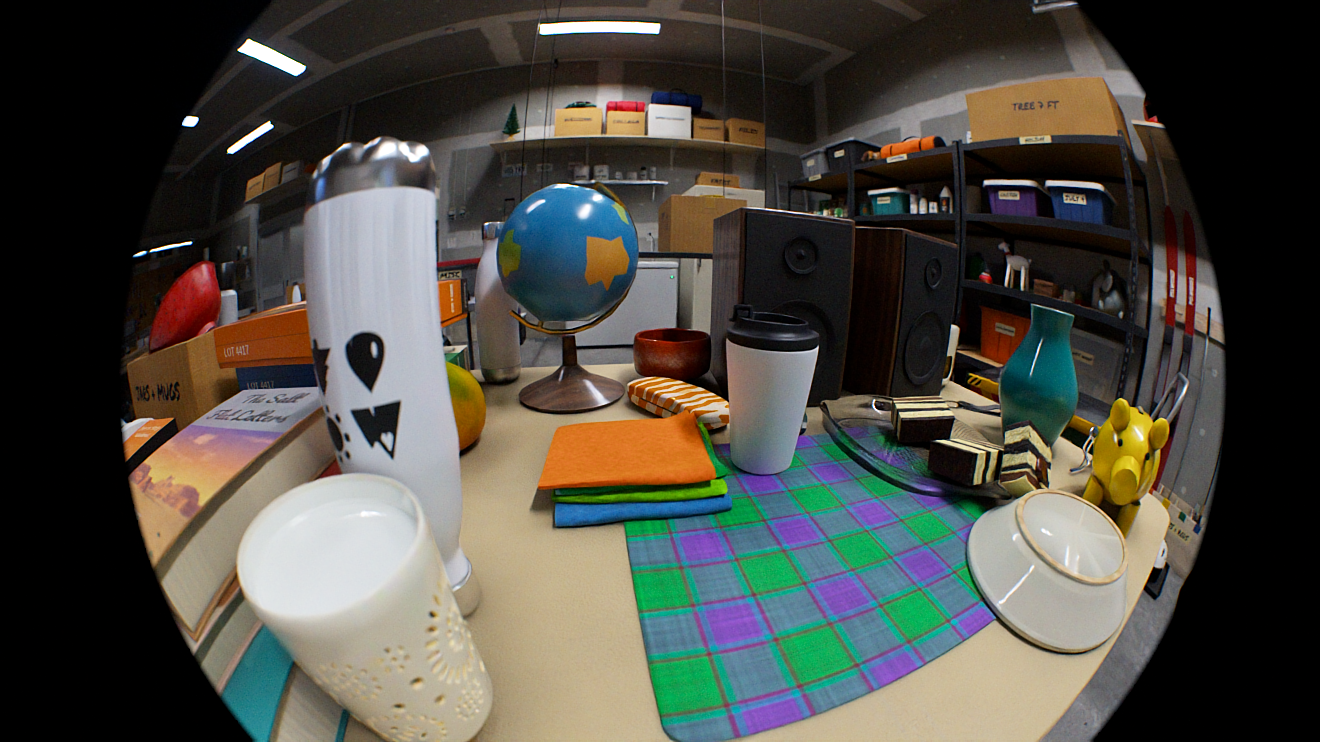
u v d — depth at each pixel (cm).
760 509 31.7
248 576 6.2
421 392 15.1
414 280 14.1
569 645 18.4
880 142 303.9
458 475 18.3
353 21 140.2
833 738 12.1
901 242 46.7
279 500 10.0
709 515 31.0
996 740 7.9
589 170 410.3
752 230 46.4
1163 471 67.3
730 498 31.6
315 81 200.6
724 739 12.8
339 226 10.9
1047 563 15.4
